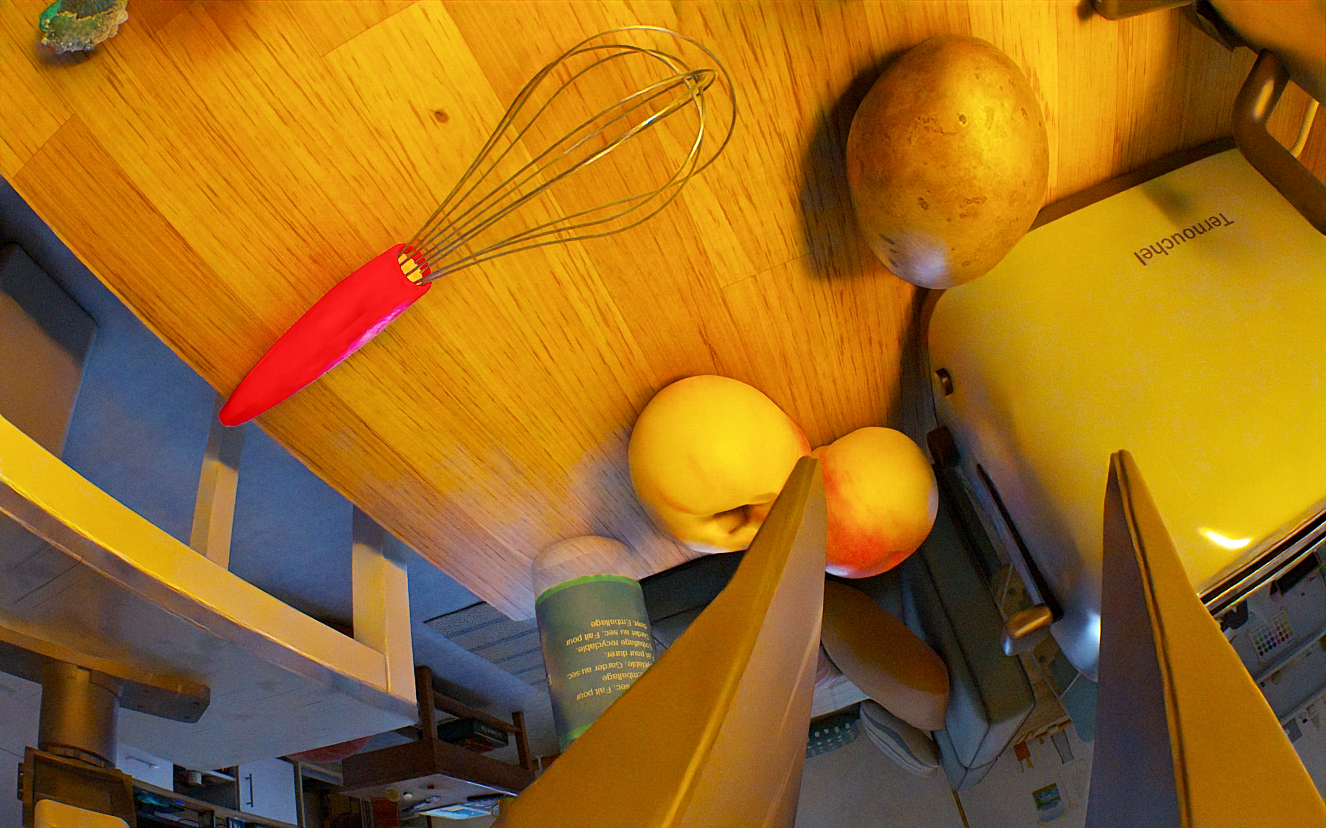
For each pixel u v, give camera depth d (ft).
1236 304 0.786
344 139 0.720
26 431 3.026
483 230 0.806
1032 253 0.961
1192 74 0.852
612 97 0.766
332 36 0.627
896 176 0.716
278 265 0.816
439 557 1.379
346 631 7.463
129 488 5.153
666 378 1.137
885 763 11.109
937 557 5.357
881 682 5.337
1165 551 0.246
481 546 1.380
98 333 3.979
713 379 1.063
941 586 5.231
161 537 1.205
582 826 0.225
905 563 5.955
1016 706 4.551
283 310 0.868
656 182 0.866
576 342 1.038
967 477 1.229
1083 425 0.825
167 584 1.177
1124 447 0.780
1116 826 0.231
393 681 1.757
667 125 0.808
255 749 1.783
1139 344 0.823
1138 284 0.864
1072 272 0.917
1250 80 0.643
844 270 1.044
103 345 4.063
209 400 4.717
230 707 1.522
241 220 0.753
